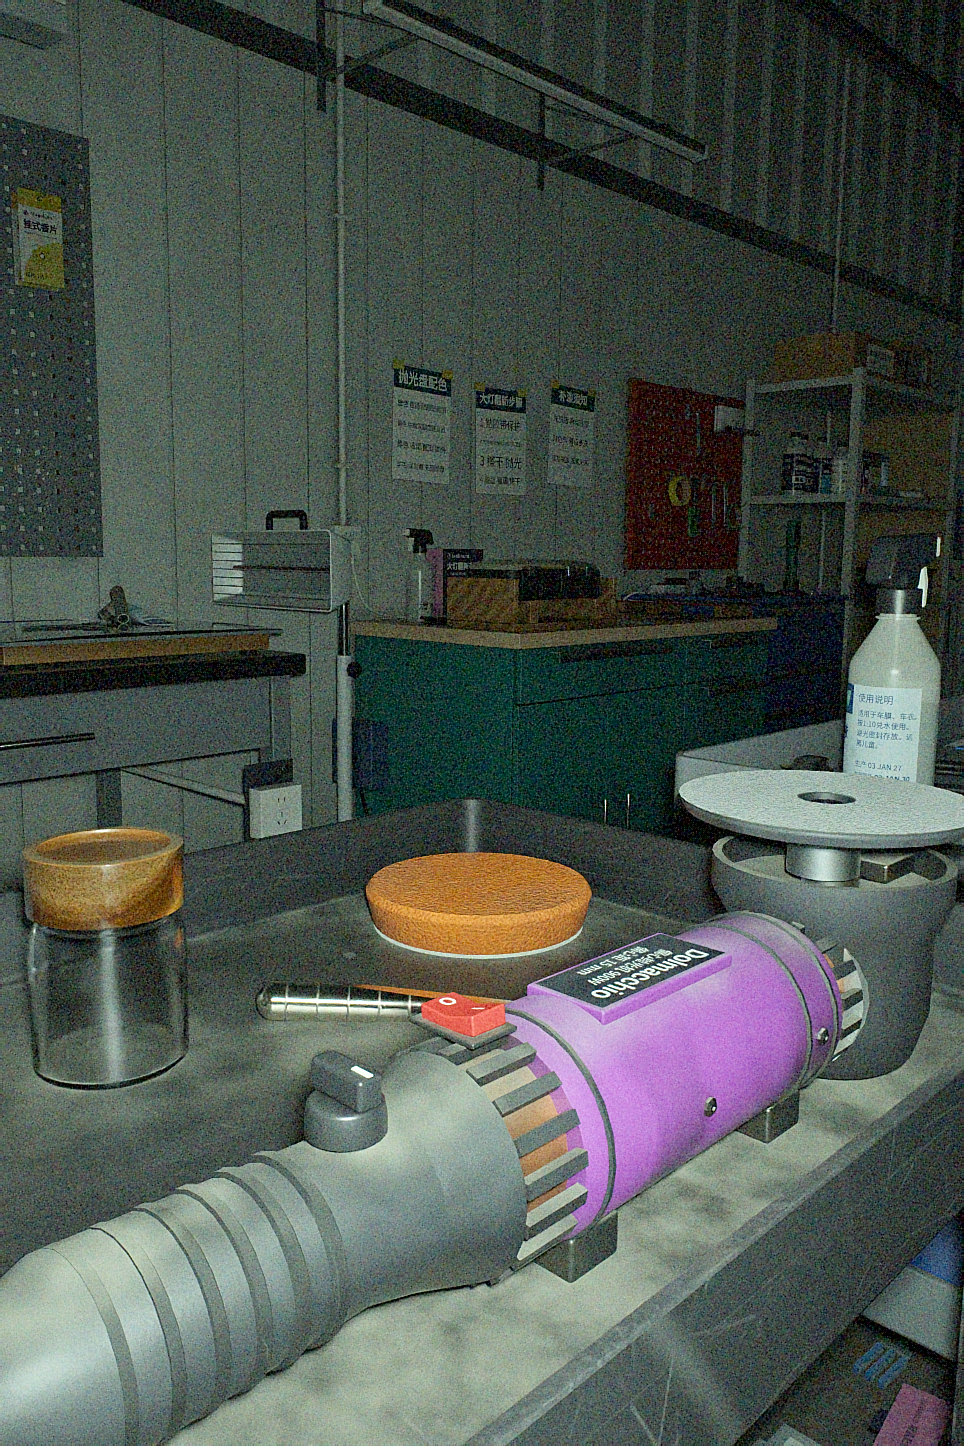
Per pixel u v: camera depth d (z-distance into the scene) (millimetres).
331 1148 282
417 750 2787
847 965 433
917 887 433
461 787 2688
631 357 3648
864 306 4738
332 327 2786
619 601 3423
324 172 2720
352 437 2868
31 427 2231
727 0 3995
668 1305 256
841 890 430
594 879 720
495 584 2568
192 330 2513
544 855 749
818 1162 407
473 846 791
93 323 2299
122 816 2518
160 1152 409
